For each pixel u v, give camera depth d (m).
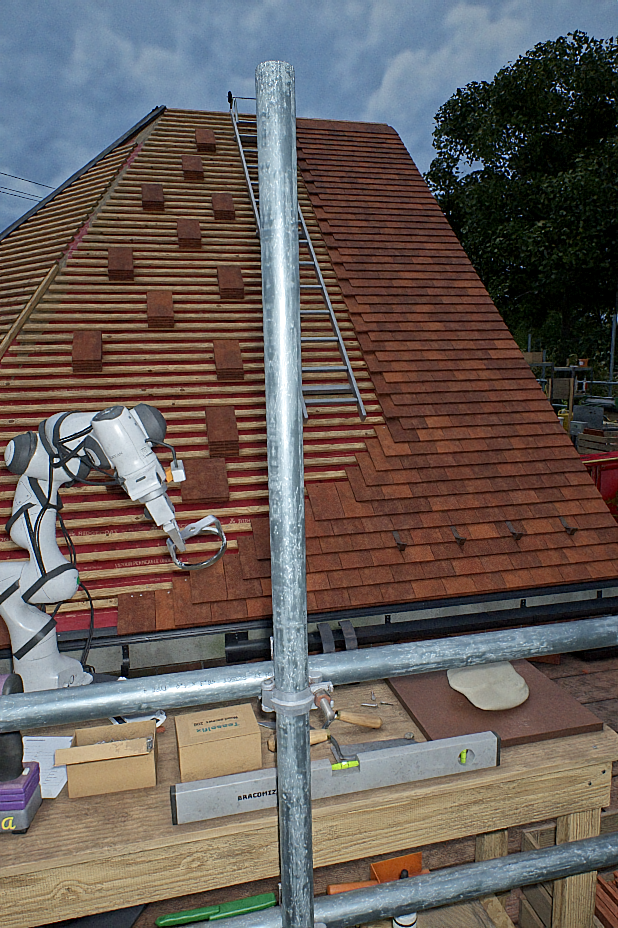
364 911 1.016
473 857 1.967
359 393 3.820
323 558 3.141
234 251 4.763
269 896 1.506
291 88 0.743
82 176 5.594
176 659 2.868
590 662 3.207
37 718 0.841
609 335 31.898
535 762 1.171
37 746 1.253
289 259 0.769
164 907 1.808
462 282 4.839
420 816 1.132
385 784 1.113
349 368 3.947
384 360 4.135
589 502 3.632
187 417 3.652
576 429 6.894
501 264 32.255
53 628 1.652
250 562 3.072
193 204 5.044
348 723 1.311
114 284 4.338
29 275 4.447
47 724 0.849
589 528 3.506
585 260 31.199
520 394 4.126
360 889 1.044
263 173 0.755
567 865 1.101
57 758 0.997
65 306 4.076
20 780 1.021
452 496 3.514
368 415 3.905
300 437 0.814
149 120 5.916
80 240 4.576
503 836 1.626
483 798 1.158
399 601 3.059
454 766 1.141
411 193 5.596
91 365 3.734
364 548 3.204
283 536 0.824
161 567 3.026
